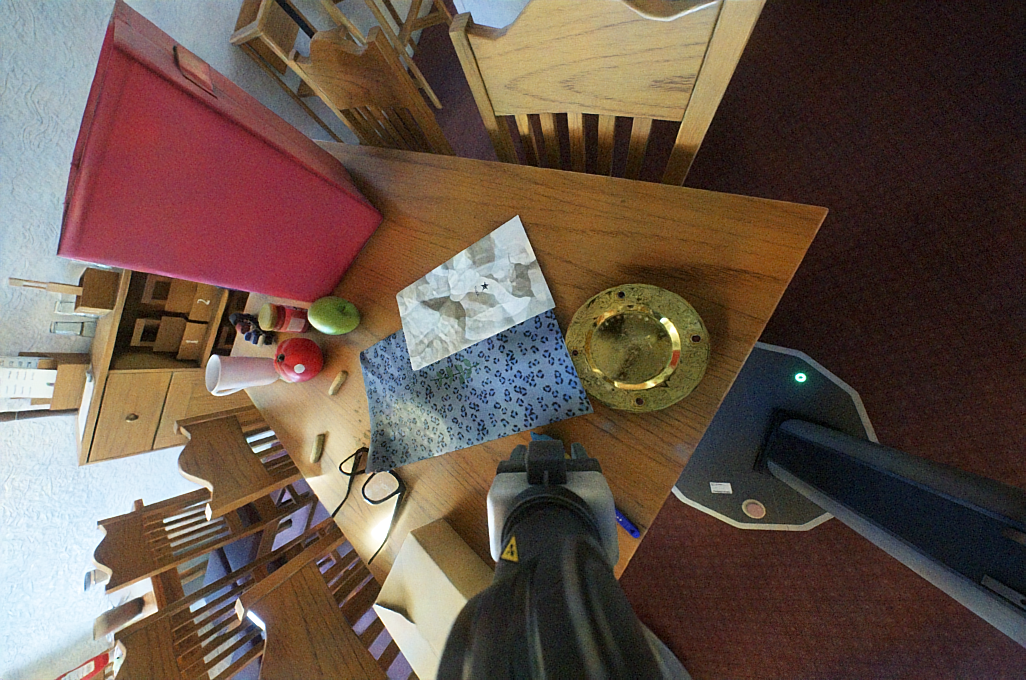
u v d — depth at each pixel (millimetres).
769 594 697
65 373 958
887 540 298
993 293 577
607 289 267
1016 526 210
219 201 303
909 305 636
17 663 1252
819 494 399
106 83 206
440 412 361
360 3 1334
